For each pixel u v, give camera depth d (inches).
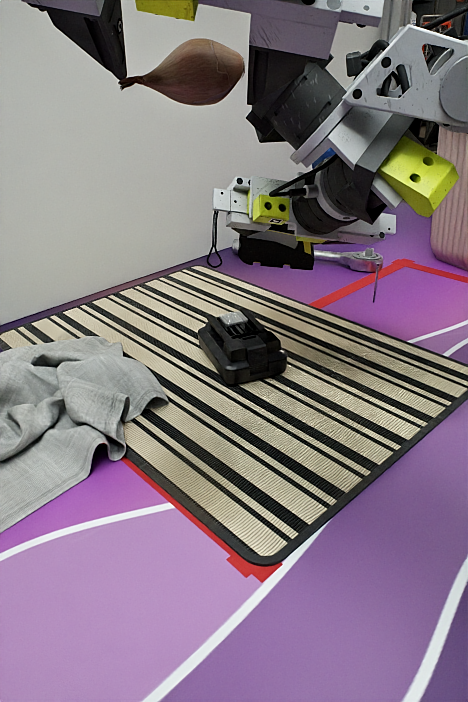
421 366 23.10
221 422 20.18
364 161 15.25
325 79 15.40
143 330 26.99
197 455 18.60
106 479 17.92
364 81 14.40
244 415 20.51
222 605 13.74
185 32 29.67
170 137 31.42
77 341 25.19
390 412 20.34
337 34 37.82
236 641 12.90
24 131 25.70
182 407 21.11
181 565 14.84
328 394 21.52
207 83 12.24
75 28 11.43
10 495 17.33
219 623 13.31
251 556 14.85
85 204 29.23
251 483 17.32
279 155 38.15
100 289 31.84
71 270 30.07
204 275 33.16
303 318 27.52
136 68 28.45
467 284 30.86
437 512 16.17
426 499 16.64
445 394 21.23
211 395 21.76
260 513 16.20
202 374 23.17
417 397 21.13
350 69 16.83
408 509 16.31
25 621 13.55
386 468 17.74
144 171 31.03
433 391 21.44
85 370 21.19
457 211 31.11
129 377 21.21
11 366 21.12
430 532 15.52
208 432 19.68
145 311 28.93
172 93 12.48
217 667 12.37
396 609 13.47
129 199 31.01
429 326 26.56
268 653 12.62
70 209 28.73
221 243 37.31
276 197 19.12
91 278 31.14
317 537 15.51
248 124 35.15
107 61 12.60
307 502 16.52
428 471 17.71
